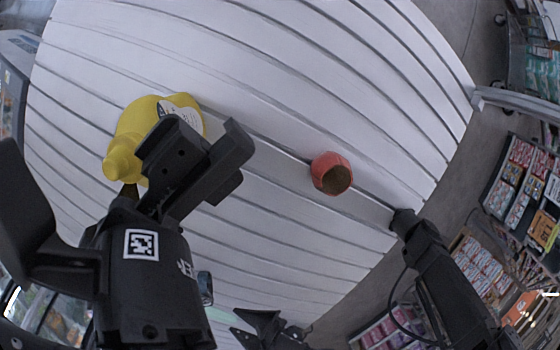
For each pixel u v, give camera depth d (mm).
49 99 210
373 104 304
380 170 364
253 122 296
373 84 292
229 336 530
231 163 88
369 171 348
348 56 271
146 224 79
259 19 239
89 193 301
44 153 247
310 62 271
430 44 270
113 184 302
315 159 297
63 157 267
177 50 241
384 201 378
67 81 213
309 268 423
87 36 191
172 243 84
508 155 1372
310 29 252
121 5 194
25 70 195
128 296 50
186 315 59
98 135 265
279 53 262
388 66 292
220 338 535
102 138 269
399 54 273
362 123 314
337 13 243
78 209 310
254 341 322
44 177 265
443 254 229
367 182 356
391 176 373
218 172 88
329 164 267
